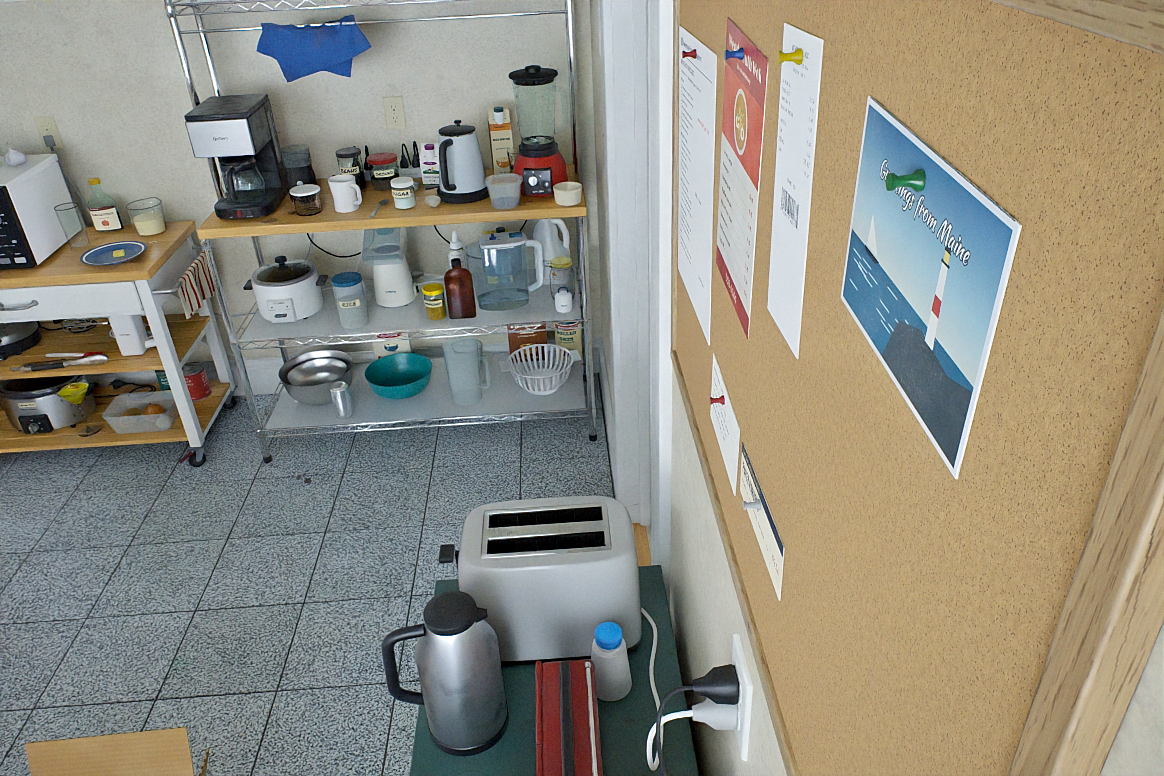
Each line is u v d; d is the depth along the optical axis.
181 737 1.653
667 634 1.334
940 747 0.368
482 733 1.154
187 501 3.001
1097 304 0.241
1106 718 0.257
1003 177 0.287
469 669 1.093
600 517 1.316
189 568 2.711
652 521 1.577
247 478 3.100
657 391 1.345
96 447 3.311
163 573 2.697
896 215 0.375
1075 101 0.245
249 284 3.017
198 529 2.871
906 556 0.392
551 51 2.983
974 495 0.322
